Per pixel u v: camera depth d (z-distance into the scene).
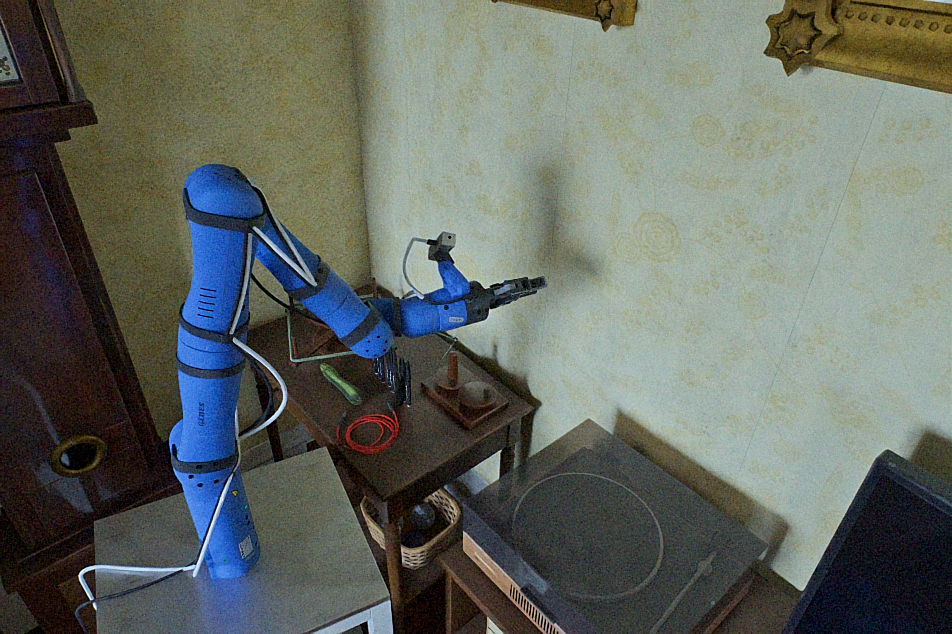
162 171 1.539
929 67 0.739
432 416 1.573
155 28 1.396
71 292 1.291
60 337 1.316
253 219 0.807
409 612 1.912
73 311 1.310
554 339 1.515
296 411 1.701
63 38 1.081
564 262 1.395
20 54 1.054
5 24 1.024
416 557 1.767
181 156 1.553
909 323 0.904
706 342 1.182
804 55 0.828
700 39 0.986
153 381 1.772
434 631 1.865
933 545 0.802
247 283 0.844
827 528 1.128
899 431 0.969
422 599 1.947
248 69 1.566
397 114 1.676
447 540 1.842
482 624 1.410
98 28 1.328
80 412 1.416
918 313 0.890
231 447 0.996
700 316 1.172
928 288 0.869
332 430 1.525
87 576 1.590
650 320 1.267
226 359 0.905
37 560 1.506
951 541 0.783
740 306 1.101
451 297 1.088
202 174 0.820
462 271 1.707
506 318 1.632
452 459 1.472
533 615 1.115
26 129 1.089
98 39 1.337
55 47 1.082
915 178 0.835
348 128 1.822
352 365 1.729
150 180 1.530
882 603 0.888
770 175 0.979
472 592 1.188
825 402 1.044
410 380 1.557
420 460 1.453
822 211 0.939
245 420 2.048
